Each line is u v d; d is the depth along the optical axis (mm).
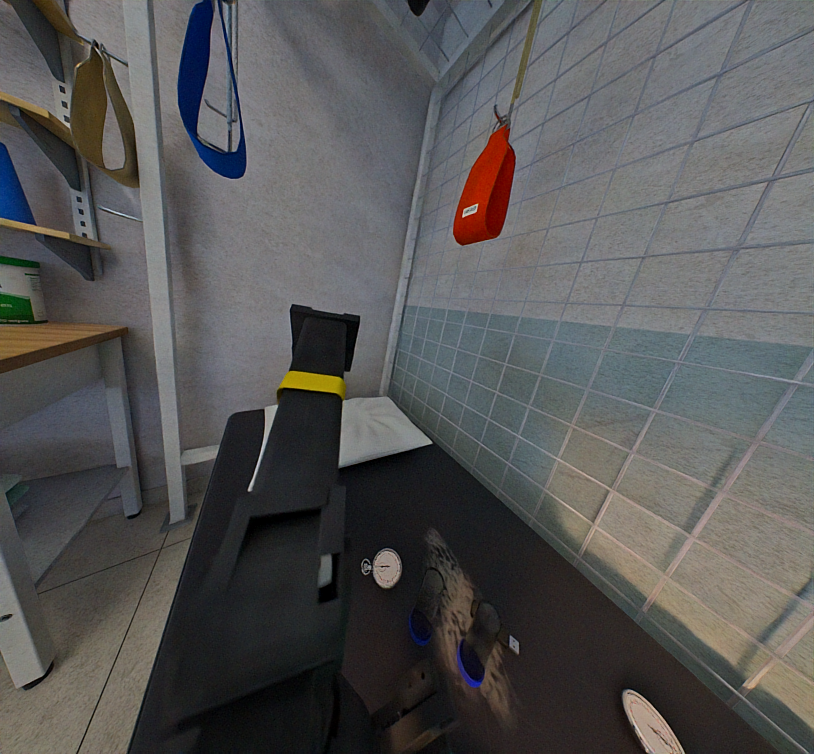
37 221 534
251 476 465
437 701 135
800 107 308
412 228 1010
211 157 347
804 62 306
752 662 326
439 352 930
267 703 88
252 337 878
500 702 239
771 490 317
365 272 1084
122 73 543
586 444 500
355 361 1205
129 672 483
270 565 93
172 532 759
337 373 190
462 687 244
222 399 880
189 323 753
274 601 86
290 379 166
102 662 489
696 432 374
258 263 818
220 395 871
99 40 513
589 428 496
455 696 237
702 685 281
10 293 477
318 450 137
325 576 309
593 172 503
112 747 405
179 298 721
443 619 297
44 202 532
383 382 1200
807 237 301
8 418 405
